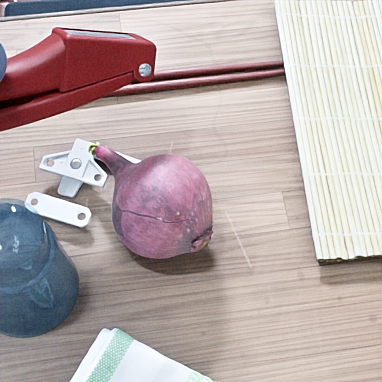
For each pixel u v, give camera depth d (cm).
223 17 67.6
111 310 55.1
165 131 62.1
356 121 62.3
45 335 54.1
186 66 65.1
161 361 51.8
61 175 58.5
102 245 57.4
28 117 50.6
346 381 53.5
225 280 56.5
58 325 54.5
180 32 66.7
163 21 67.1
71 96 51.0
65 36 49.8
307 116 61.9
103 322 54.7
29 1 96.9
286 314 55.5
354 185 59.3
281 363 53.9
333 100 63.0
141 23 66.9
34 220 58.1
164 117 62.7
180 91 63.9
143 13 67.4
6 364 53.1
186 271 56.7
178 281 56.3
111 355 50.8
